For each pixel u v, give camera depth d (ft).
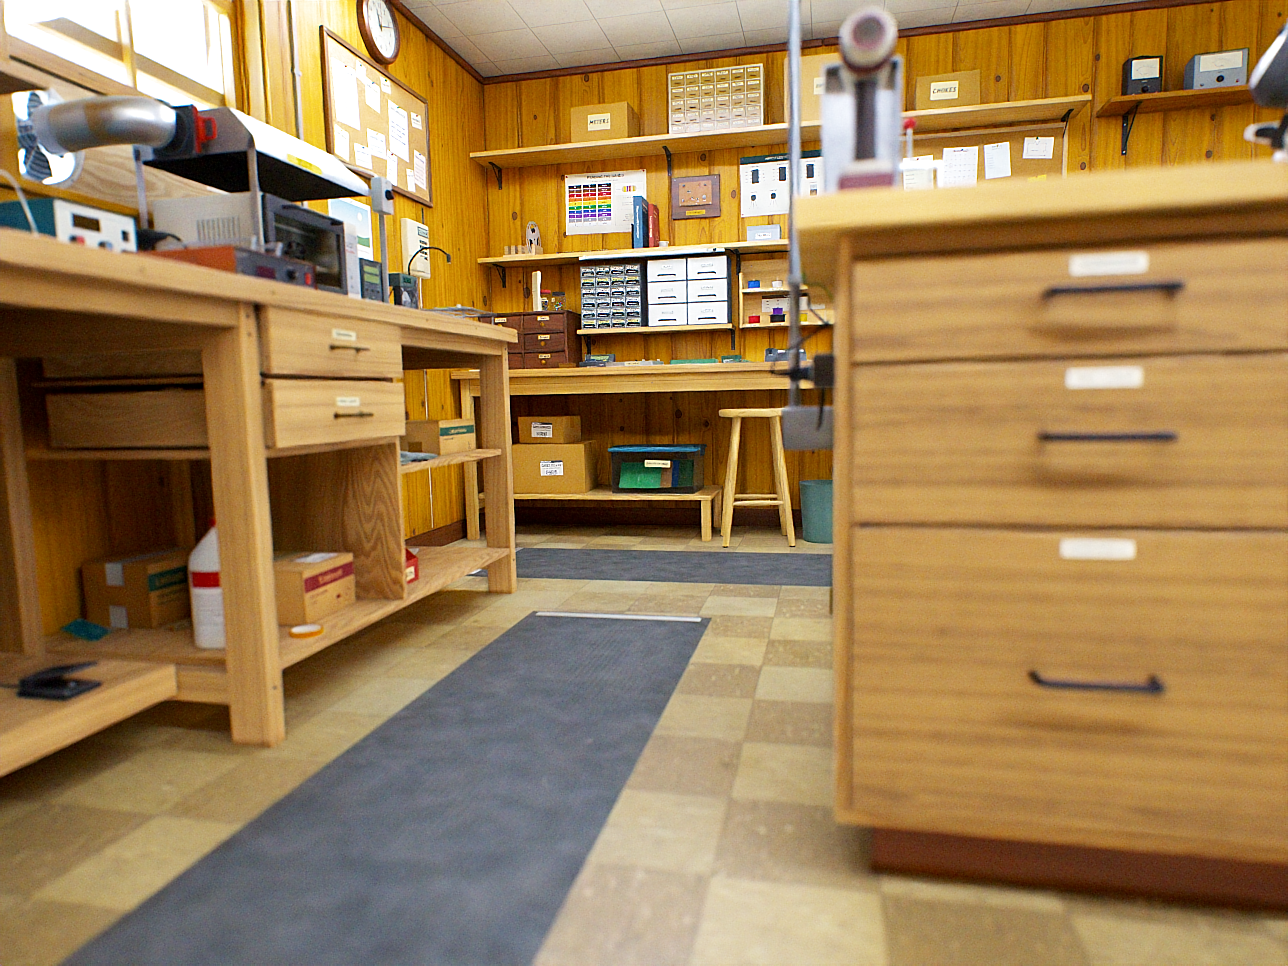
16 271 3.660
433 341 7.518
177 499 7.470
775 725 5.509
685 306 13.094
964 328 3.222
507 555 9.339
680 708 5.845
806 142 12.928
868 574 3.409
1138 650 3.212
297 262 5.788
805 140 12.865
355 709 5.965
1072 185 2.993
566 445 12.981
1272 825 3.175
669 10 11.626
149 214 6.988
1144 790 3.264
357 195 8.096
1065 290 3.018
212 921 3.530
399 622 8.280
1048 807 3.353
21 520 5.662
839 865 3.867
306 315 5.530
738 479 13.754
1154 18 11.709
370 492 6.976
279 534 7.219
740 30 12.319
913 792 3.468
